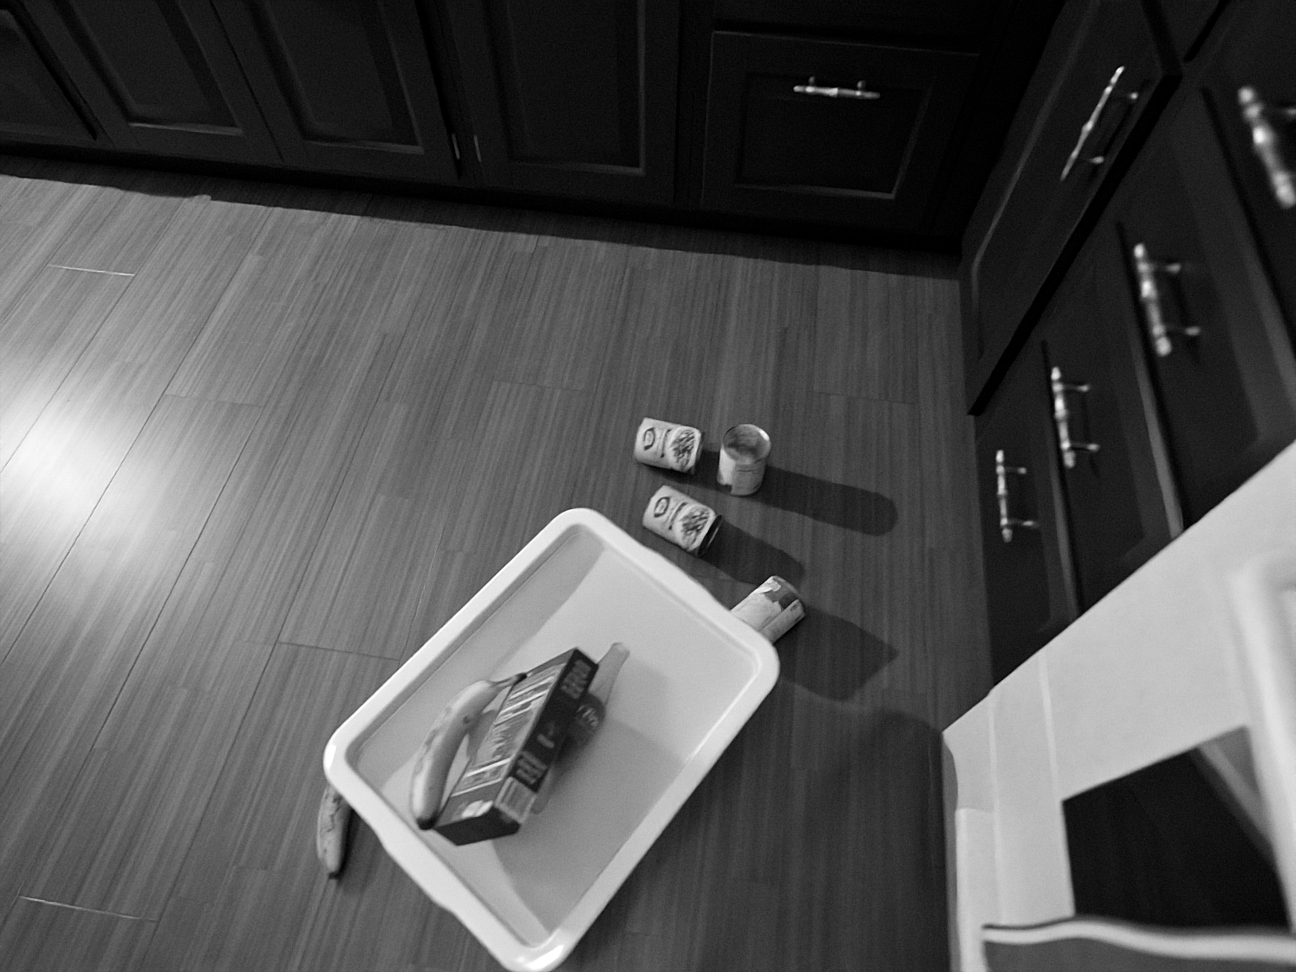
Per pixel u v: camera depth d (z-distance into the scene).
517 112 1.386
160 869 1.022
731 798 1.070
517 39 1.270
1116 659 0.626
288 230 1.646
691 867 1.025
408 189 1.681
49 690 1.142
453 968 0.966
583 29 1.241
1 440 1.369
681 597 0.975
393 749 0.900
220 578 1.235
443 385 1.435
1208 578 0.526
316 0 1.265
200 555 1.256
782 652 1.176
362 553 1.259
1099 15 0.953
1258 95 0.613
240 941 0.980
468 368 1.456
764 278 1.579
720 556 1.258
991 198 1.259
